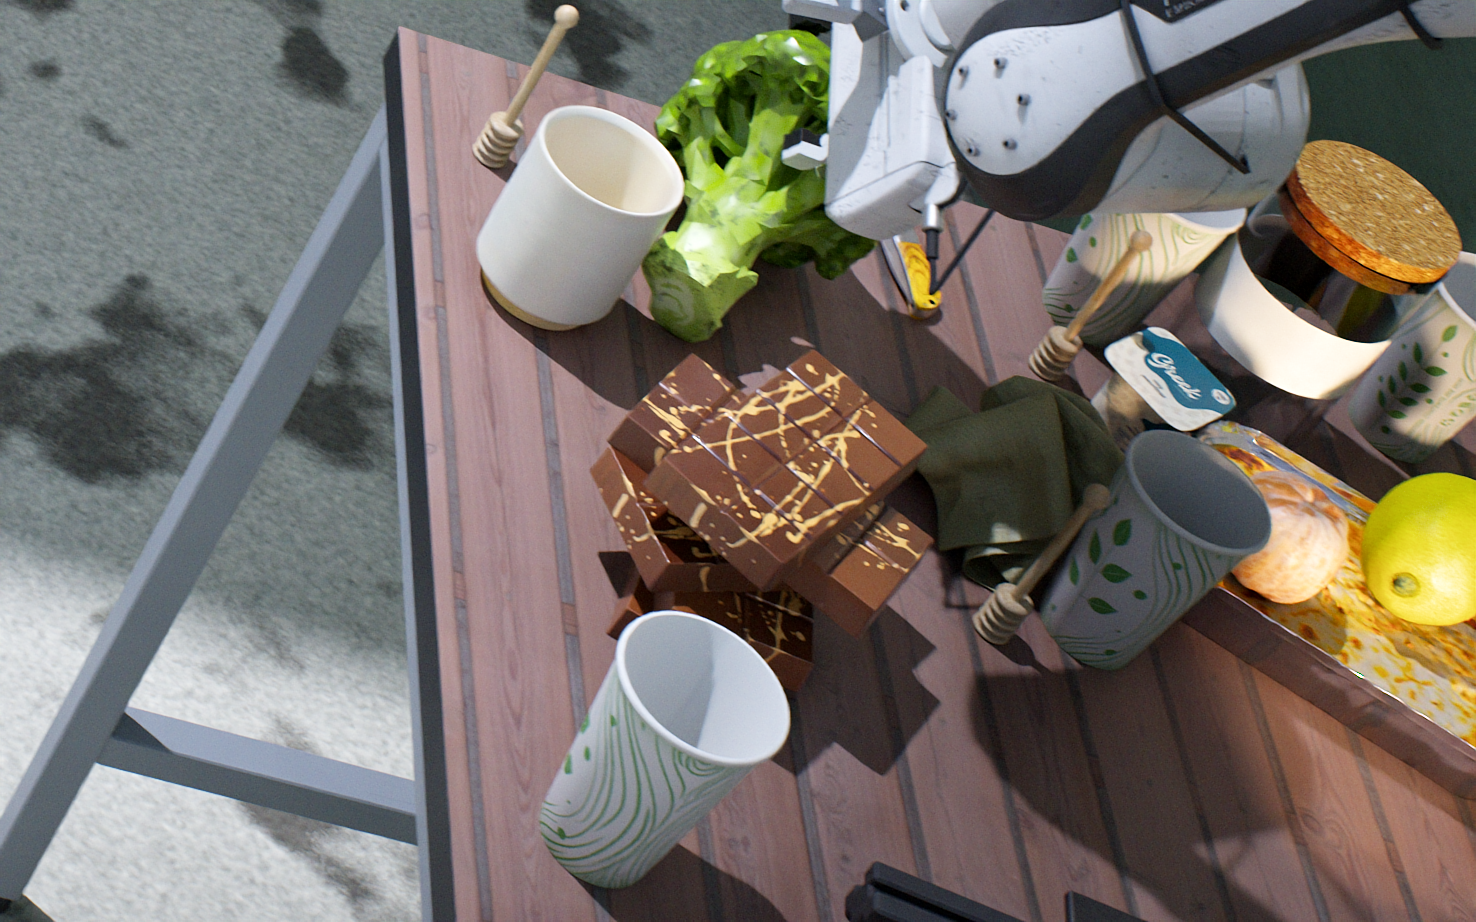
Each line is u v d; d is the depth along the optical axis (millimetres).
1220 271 1790
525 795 1421
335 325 1926
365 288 2973
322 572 2673
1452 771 1644
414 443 1590
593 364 1667
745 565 1463
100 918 2325
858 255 1745
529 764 1436
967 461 1646
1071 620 1619
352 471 2779
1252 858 1561
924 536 1533
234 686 2542
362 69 3232
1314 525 1634
